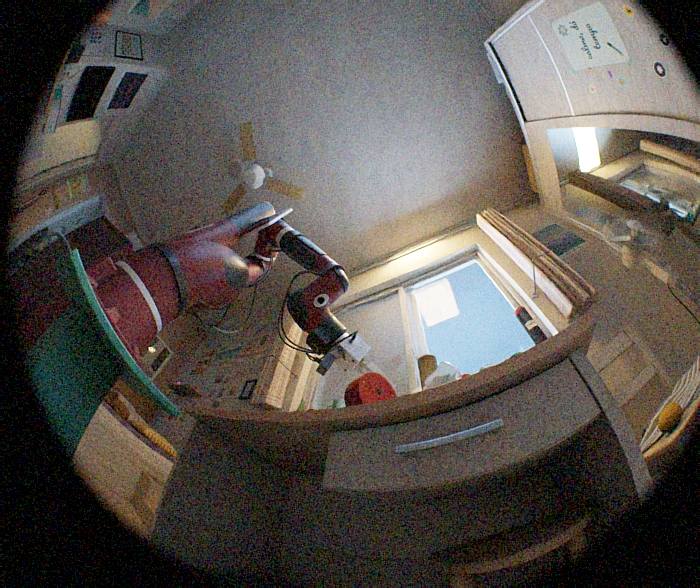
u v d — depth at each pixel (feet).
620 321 1.705
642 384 0.780
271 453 1.577
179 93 4.747
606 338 1.727
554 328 2.475
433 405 0.883
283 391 3.794
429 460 0.704
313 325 1.703
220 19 3.530
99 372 0.298
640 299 1.607
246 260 2.455
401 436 0.878
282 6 3.684
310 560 0.721
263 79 4.948
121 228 5.915
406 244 7.153
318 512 1.370
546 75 2.470
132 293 0.563
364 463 0.799
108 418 1.025
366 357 1.662
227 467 1.329
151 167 5.929
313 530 1.114
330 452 0.913
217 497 0.926
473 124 5.447
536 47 2.157
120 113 3.563
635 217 1.717
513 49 2.760
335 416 1.000
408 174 6.220
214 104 5.163
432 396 0.891
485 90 4.932
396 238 7.079
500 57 3.335
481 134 5.553
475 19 3.776
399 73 4.935
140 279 0.628
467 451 0.665
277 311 7.930
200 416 1.366
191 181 6.309
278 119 5.556
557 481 0.720
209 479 1.033
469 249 5.742
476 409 0.832
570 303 2.259
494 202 6.416
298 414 1.091
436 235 6.924
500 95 4.935
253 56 4.534
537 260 3.394
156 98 4.617
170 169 6.049
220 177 6.294
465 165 6.001
